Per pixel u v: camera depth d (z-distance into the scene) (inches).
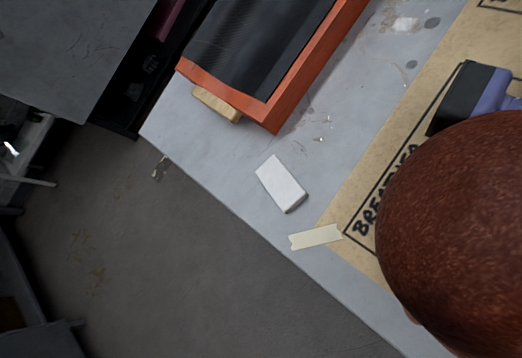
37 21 48.94
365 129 17.25
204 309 59.01
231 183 20.68
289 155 19.12
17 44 48.60
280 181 18.39
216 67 21.62
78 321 72.54
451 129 10.49
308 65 18.02
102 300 72.55
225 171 21.15
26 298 73.98
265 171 19.41
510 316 6.98
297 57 17.72
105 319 70.67
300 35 17.88
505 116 9.01
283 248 17.89
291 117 19.68
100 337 70.09
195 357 57.52
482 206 7.74
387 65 17.50
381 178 16.19
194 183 67.50
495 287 7.16
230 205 20.31
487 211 7.60
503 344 7.40
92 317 72.81
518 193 7.23
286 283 52.67
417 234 9.24
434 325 8.97
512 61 14.63
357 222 16.25
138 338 64.89
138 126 81.17
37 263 88.42
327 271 16.43
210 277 60.05
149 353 62.66
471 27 15.83
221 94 21.18
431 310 8.74
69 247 83.16
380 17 18.39
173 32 75.73
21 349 58.37
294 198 17.47
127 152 80.83
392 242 10.26
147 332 64.14
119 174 80.29
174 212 68.28
